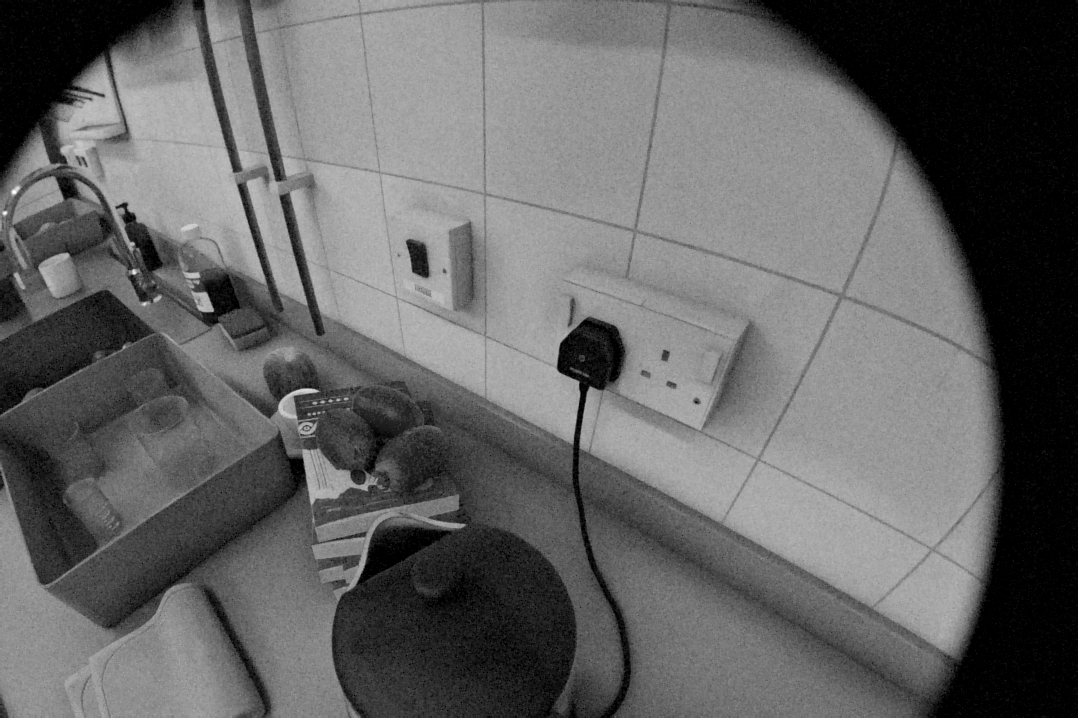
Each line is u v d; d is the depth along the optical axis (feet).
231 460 1.993
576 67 0.990
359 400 1.494
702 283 1.091
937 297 0.755
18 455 1.890
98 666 1.339
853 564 1.189
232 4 1.577
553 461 1.788
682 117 0.911
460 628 0.696
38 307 3.313
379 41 1.287
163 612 1.423
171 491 1.877
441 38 1.158
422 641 0.685
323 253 2.160
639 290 1.169
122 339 3.721
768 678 1.286
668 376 1.175
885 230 0.768
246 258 2.778
